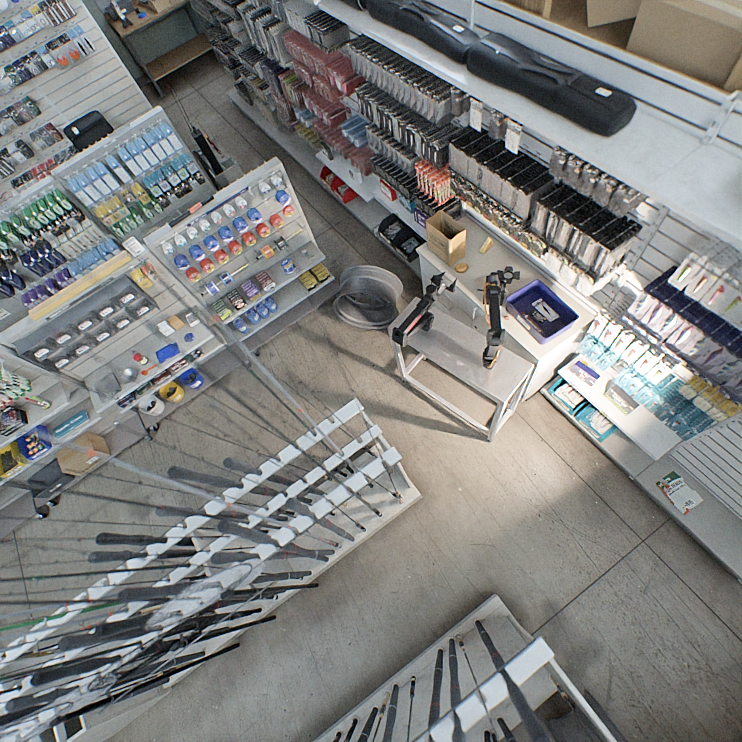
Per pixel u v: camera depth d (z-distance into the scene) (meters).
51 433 3.117
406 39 2.007
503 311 2.581
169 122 3.441
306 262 3.382
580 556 2.679
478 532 2.852
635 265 1.979
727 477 2.352
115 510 3.422
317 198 4.587
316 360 3.687
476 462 3.057
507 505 2.892
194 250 2.852
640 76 1.452
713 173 1.344
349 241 4.224
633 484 2.802
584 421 2.821
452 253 2.691
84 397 3.182
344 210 4.429
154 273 0.860
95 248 3.780
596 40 1.510
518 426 3.112
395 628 2.698
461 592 2.717
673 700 2.301
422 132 2.472
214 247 2.912
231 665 2.779
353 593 2.832
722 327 1.654
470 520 2.894
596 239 1.839
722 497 2.498
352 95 2.994
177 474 1.509
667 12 1.399
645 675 2.370
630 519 2.717
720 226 1.256
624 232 1.809
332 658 2.690
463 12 1.910
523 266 2.696
